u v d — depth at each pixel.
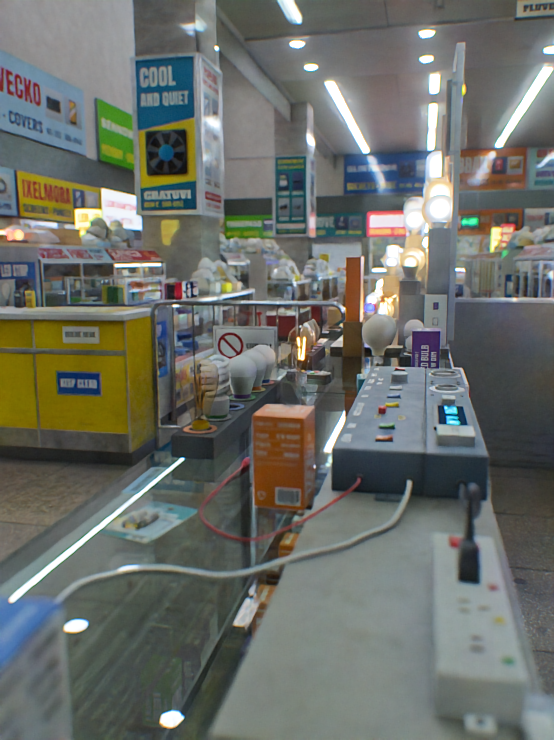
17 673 0.304
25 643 0.312
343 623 0.515
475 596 0.495
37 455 4.227
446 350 2.110
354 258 2.034
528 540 2.958
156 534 0.727
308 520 0.720
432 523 0.709
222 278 7.026
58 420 4.096
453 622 0.460
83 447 4.084
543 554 2.816
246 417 1.181
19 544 2.958
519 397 3.927
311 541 0.666
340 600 0.550
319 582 0.581
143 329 4.144
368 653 0.475
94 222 6.817
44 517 3.269
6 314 4.036
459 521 0.714
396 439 0.835
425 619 0.520
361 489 0.803
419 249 2.502
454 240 2.105
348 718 0.408
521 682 0.397
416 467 0.784
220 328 4.029
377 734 0.394
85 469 4.024
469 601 0.489
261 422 0.790
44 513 3.322
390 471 0.792
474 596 0.496
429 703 0.421
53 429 4.114
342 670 0.456
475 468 0.769
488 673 0.403
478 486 0.771
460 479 0.773
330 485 0.832
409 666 0.460
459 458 0.771
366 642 0.489
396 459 0.788
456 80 2.030
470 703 0.406
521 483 3.711
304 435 0.781
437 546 0.583
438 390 1.147
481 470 0.768
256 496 0.807
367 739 0.390
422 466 0.782
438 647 0.431
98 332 3.941
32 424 4.141
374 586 0.573
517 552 2.838
